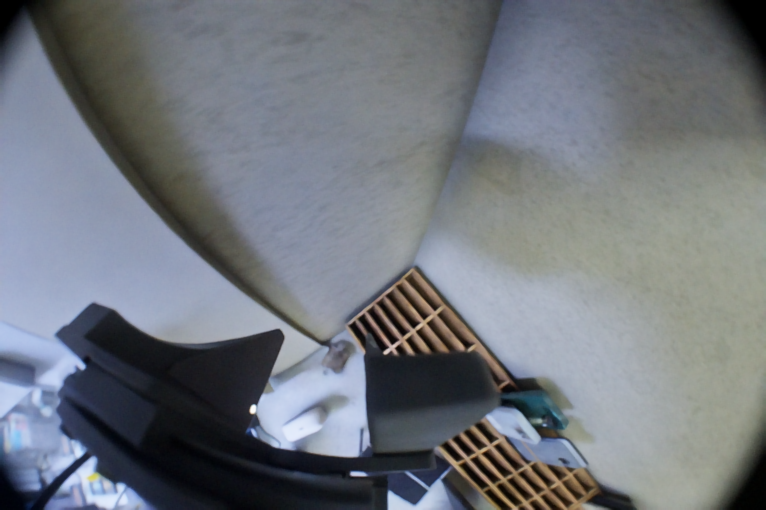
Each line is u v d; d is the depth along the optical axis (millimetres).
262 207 113
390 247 274
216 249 110
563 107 91
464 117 158
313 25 55
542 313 187
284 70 65
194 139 62
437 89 118
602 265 114
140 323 85
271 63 59
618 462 100
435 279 356
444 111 139
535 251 169
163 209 68
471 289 282
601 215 102
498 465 247
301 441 316
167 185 66
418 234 301
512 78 108
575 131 93
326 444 319
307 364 414
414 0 60
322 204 144
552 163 120
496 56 105
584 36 51
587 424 154
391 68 90
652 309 79
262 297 179
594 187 100
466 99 140
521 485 199
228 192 92
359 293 337
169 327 106
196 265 95
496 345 284
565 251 141
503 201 177
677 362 57
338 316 364
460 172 204
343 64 76
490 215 199
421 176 192
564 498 151
